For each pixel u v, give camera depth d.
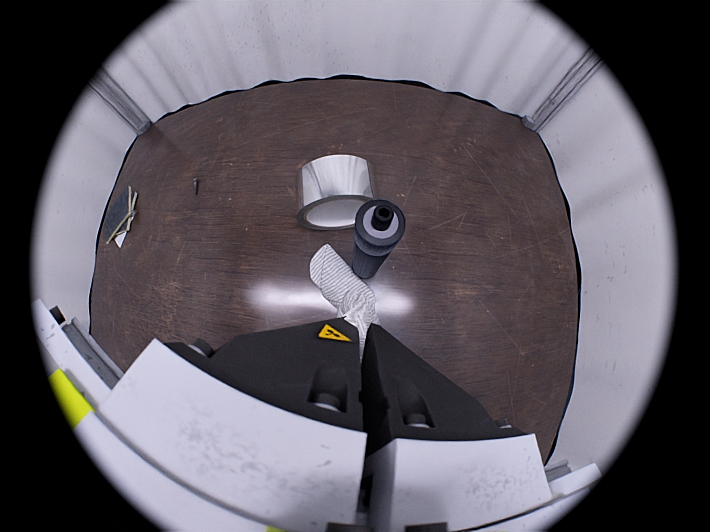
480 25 0.193
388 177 0.356
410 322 0.318
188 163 0.361
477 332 0.317
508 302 0.325
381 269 0.330
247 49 0.283
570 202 0.361
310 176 0.247
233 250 0.331
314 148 0.364
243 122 0.378
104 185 0.319
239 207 0.343
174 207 0.343
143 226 0.336
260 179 0.353
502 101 0.381
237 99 0.395
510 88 0.327
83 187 0.245
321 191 0.238
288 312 0.317
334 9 0.213
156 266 0.323
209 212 0.342
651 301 0.132
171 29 0.156
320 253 0.328
